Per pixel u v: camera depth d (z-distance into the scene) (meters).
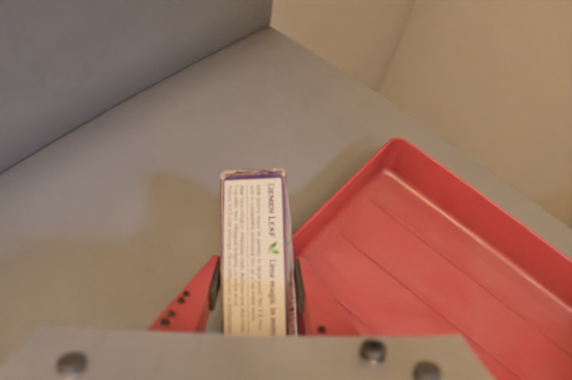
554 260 0.288
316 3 0.570
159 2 0.329
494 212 0.304
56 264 0.272
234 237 0.158
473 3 0.809
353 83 0.436
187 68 0.412
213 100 0.389
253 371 0.080
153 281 0.277
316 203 0.335
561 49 0.742
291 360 0.084
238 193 0.163
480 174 0.384
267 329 0.148
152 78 0.382
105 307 0.261
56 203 0.300
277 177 0.164
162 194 0.319
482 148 1.003
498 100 0.899
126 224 0.299
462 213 0.327
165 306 0.268
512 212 0.362
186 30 0.376
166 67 0.387
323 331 0.118
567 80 0.766
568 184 0.890
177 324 0.118
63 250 0.279
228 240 0.158
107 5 0.291
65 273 0.270
